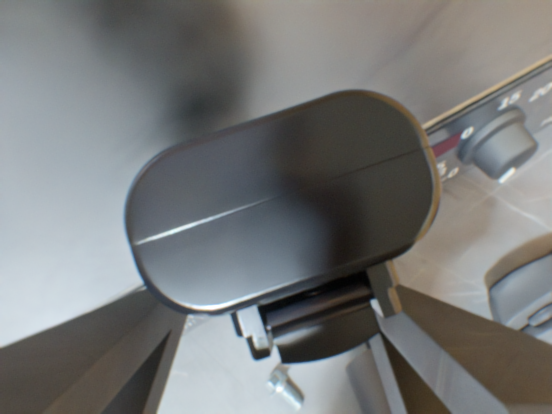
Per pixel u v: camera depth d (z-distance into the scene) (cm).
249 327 9.6
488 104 27.2
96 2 11.3
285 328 9.7
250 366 33.2
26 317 20.3
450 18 19.1
